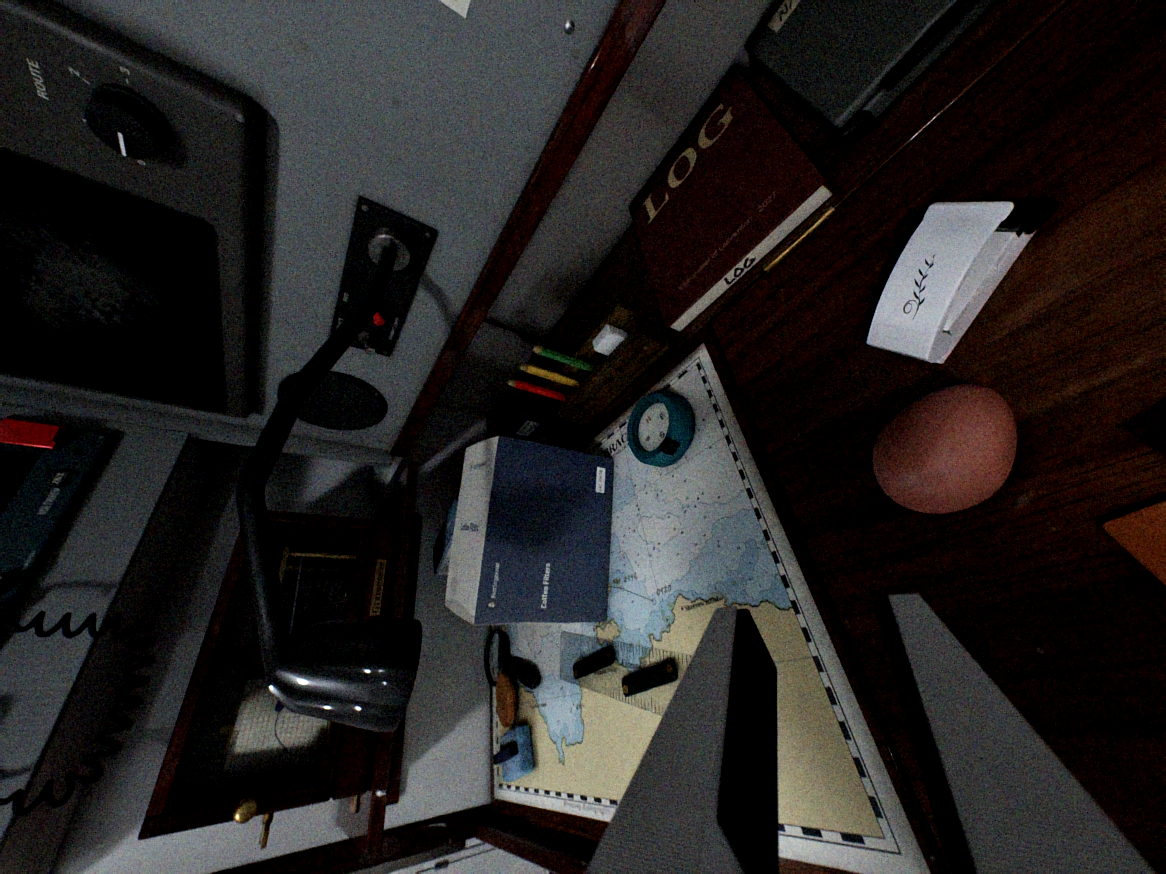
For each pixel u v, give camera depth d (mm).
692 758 51
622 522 512
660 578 441
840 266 348
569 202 608
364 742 459
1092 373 219
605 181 588
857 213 345
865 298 325
